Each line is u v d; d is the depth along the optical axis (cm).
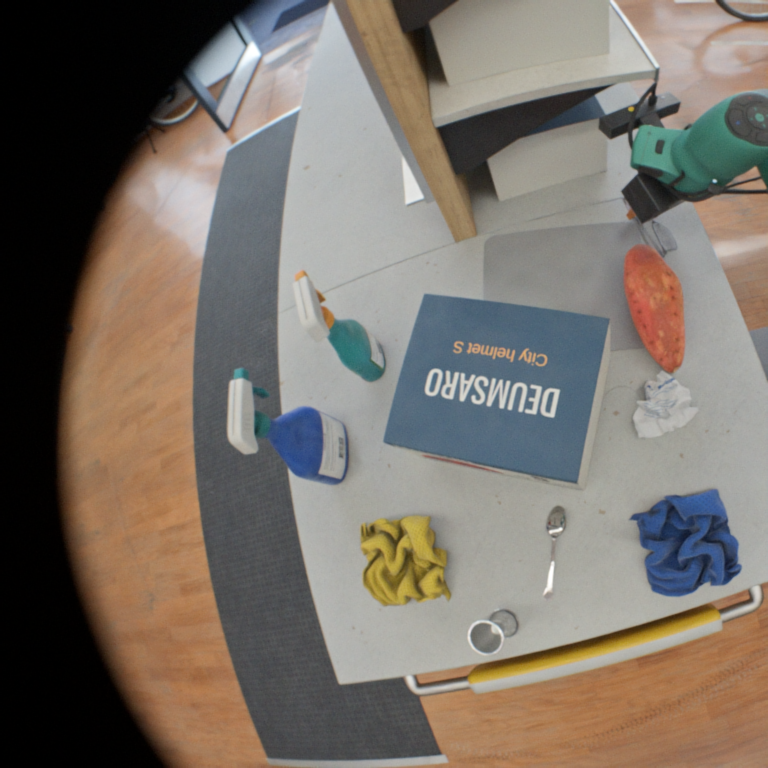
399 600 65.2
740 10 217.8
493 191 82.6
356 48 37.1
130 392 165.6
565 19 47.2
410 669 66.1
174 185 194.2
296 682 142.7
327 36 98.7
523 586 69.2
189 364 168.3
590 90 58.2
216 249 180.5
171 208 189.8
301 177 84.9
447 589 68.0
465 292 78.3
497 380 59.8
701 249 80.2
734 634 150.6
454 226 75.8
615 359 76.1
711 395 75.1
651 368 75.8
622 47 55.4
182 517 154.2
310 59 212.9
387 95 45.1
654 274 68.9
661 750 142.1
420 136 54.1
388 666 66.0
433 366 60.1
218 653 143.0
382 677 65.6
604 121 58.7
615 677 147.6
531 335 60.9
